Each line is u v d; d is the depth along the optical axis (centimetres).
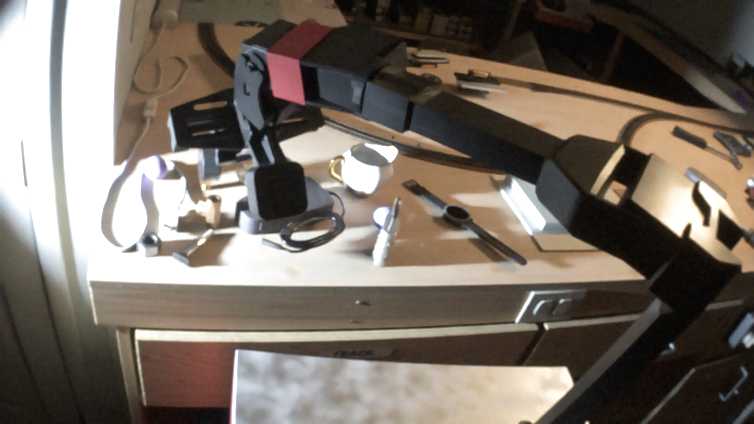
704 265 26.8
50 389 108.8
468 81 137.4
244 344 74.0
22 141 71.6
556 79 170.1
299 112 55.0
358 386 69.0
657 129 162.8
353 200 89.9
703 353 128.0
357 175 87.0
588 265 92.8
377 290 76.4
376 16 328.4
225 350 73.8
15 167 74.6
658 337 32.8
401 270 79.6
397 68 42.0
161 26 125.6
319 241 75.5
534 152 33.2
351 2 332.6
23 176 75.2
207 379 76.9
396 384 70.8
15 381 104.8
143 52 113.8
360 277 76.2
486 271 84.4
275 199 47.8
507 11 306.0
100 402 115.4
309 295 73.5
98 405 116.0
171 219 71.8
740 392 153.4
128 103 95.6
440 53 144.5
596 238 29.7
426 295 79.8
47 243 83.6
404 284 77.4
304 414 63.5
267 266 73.1
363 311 78.4
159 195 78.1
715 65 273.1
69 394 111.4
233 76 113.2
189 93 103.9
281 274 72.6
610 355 37.8
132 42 90.6
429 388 71.6
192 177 83.6
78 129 74.9
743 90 288.9
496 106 137.3
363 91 38.2
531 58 269.5
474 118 36.0
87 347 103.2
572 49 405.4
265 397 63.9
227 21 175.9
